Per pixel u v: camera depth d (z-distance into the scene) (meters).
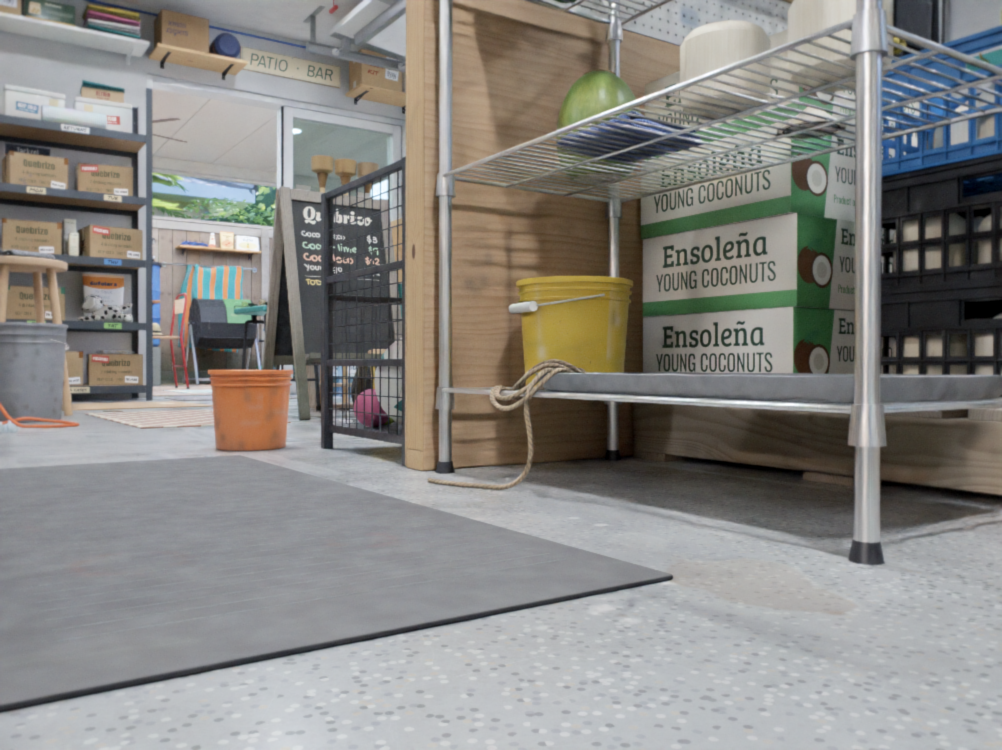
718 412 1.676
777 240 1.573
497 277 1.707
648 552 0.918
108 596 0.717
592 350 1.521
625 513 1.162
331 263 2.065
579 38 1.819
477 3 1.677
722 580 0.798
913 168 1.380
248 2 5.244
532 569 0.816
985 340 1.303
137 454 1.924
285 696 0.515
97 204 5.052
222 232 9.599
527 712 0.492
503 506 1.218
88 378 4.810
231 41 5.345
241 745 0.448
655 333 1.846
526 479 1.511
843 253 1.618
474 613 0.673
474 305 1.678
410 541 0.946
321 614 0.667
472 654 0.591
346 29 5.309
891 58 0.982
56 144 5.026
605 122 1.244
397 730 0.467
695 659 0.582
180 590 0.737
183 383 9.160
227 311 9.020
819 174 1.584
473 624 0.660
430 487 1.408
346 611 0.675
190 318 9.198
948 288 1.335
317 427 2.788
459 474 1.579
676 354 1.793
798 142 1.550
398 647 0.605
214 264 9.661
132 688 0.527
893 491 1.374
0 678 0.529
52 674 0.536
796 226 1.540
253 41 5.678
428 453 1.623
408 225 1.670
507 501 1.263
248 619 0.653
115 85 5.211
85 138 4.935
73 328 4.697
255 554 0.879
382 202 3.528
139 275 5.294
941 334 1.386
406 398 1.680
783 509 1.198
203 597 0.715
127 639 0.605
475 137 1.677
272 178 9.824
